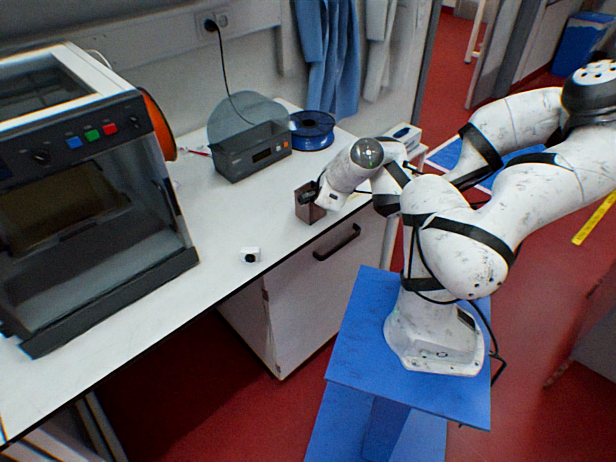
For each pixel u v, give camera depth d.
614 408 1.604
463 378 0.811
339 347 0.867
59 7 1.056
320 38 1.614
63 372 0.817
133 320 0.907
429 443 1.509
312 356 1.796
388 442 1.281
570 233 2.345
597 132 0.590
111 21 1.111
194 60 1.396
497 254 0.556
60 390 0.789
